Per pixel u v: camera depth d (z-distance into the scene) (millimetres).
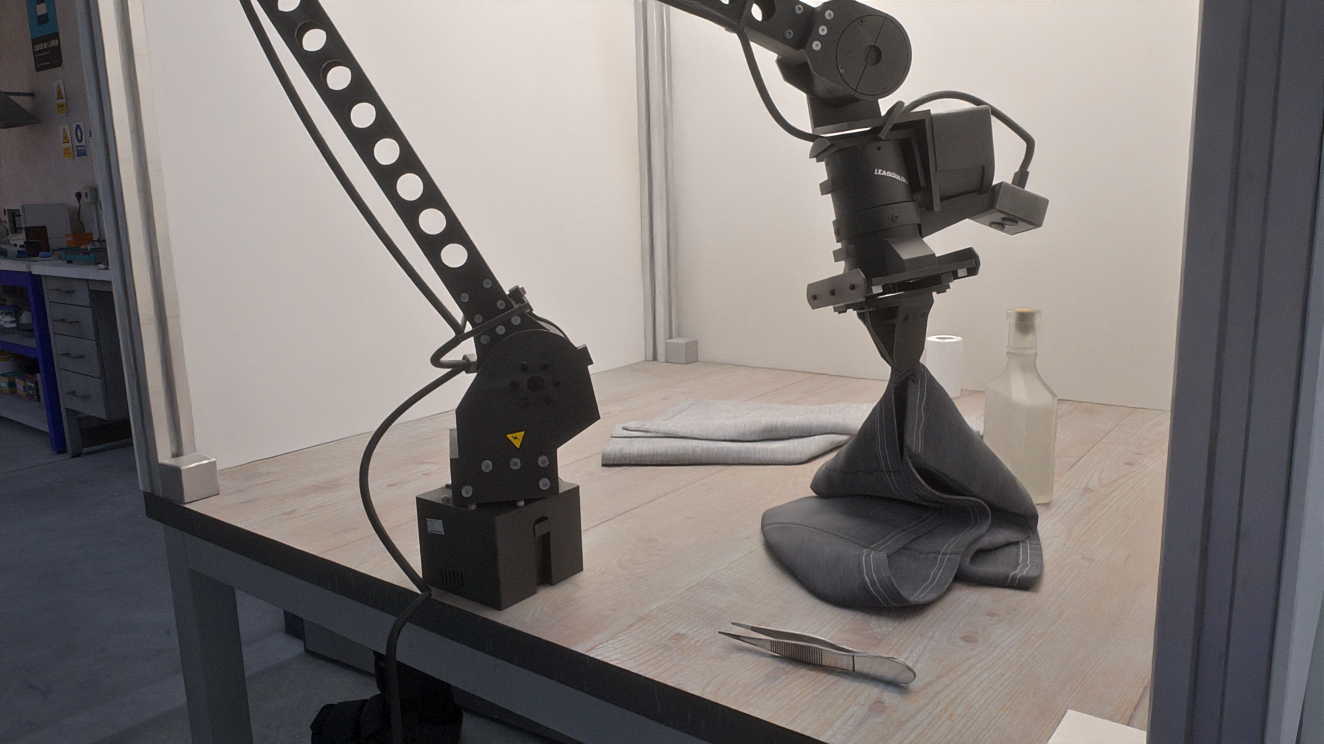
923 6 1219
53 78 5504
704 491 879
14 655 2491
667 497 865
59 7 5299
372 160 613
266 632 2585
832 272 1361
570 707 610
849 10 649
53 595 2868
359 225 1099
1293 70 318
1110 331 1147
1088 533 749
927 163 684
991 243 1216
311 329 1062
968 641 580
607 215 1442
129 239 862
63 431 4483
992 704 510
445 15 1169
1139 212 1106
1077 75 1122
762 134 1393
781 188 1388
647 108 1471
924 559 677
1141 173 1098
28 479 4088
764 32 654
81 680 2352
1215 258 341
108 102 840
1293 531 340
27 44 5660
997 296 1223
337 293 1084
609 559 725
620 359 1498
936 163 682
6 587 2937
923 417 702
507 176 1274
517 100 1276
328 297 1075
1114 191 1118
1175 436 359
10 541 3339
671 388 1330
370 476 956
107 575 3011
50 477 4108
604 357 1466
